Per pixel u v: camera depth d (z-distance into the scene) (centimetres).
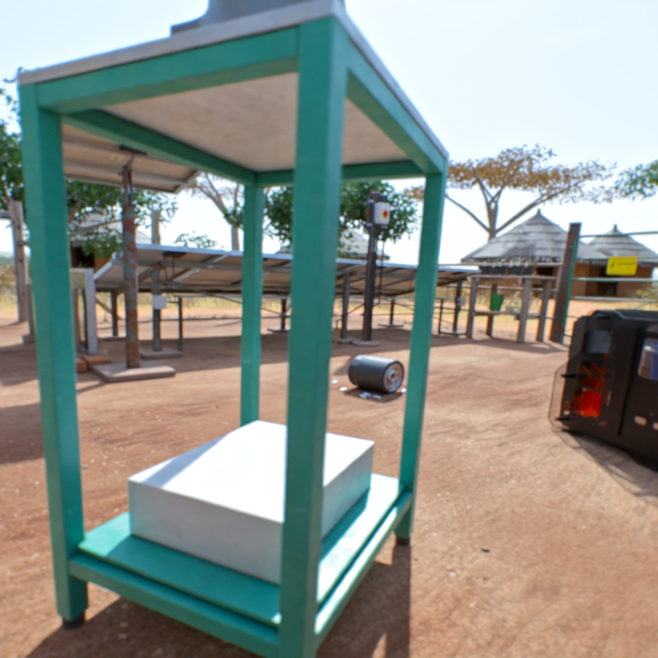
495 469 121.2
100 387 194.4
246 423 94.5
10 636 59.9
